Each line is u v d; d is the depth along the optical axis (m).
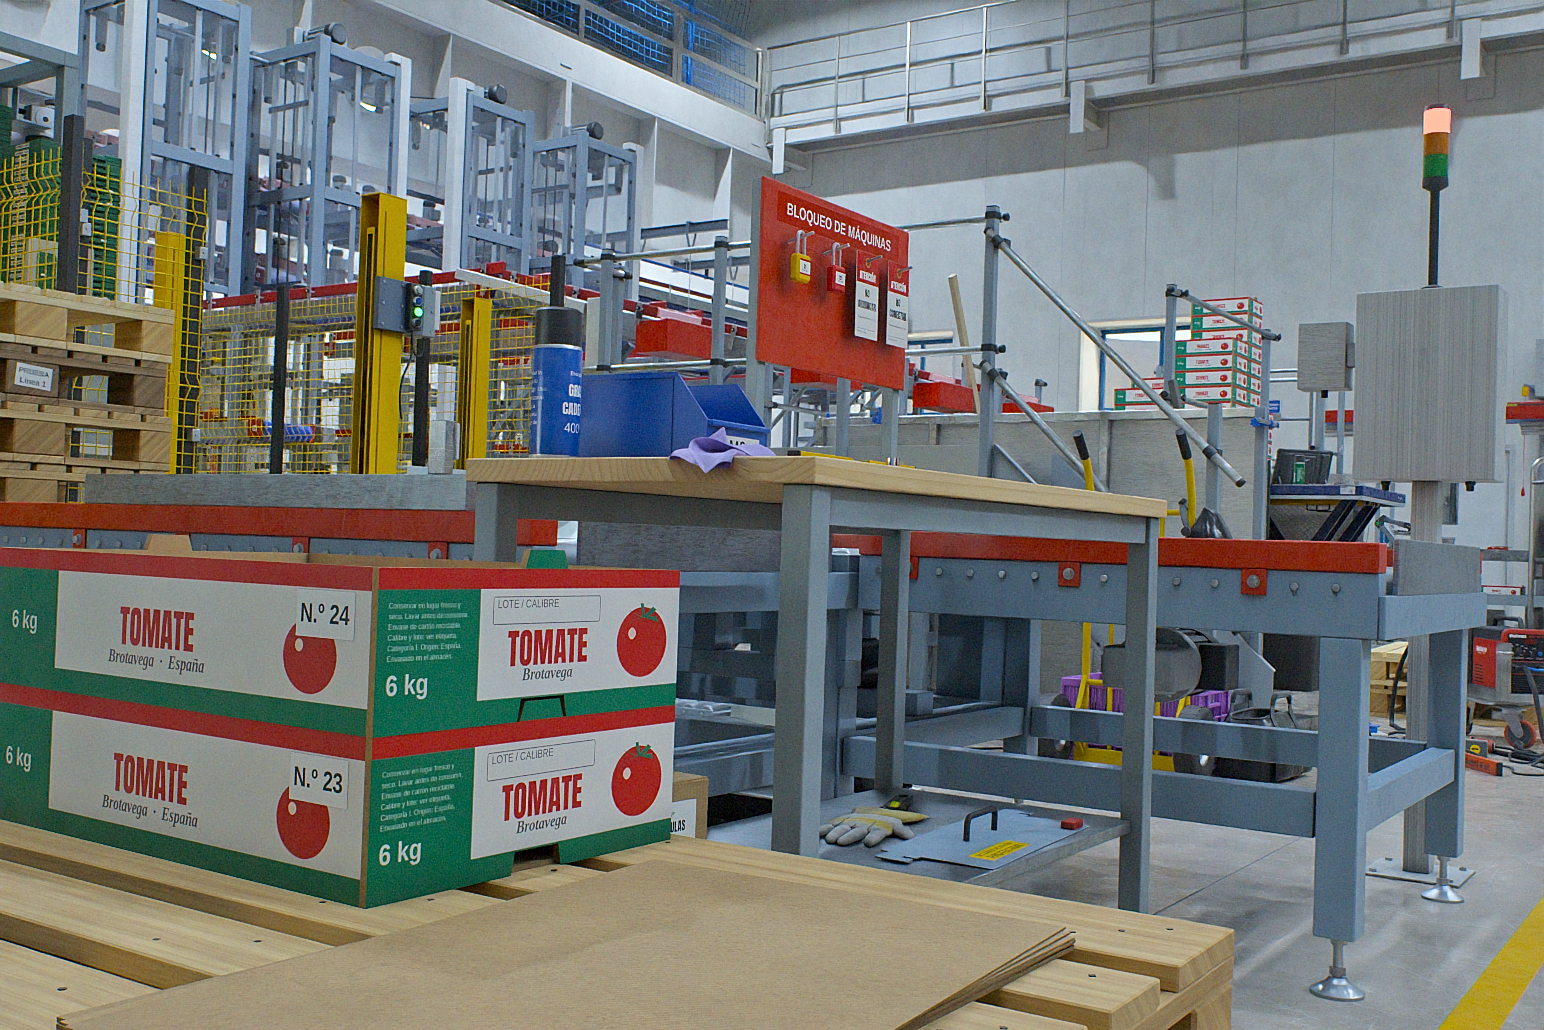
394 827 1.243
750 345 2.426
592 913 1.179
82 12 10.915
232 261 11.010
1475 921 3.134
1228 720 5.079
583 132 14.155
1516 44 16.622
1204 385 9.887
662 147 20.174
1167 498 6.396
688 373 12.043
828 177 21.819
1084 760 5.225
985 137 20.395
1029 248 19.962
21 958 1.052
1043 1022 0.984
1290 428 17.937
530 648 1.373
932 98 20.124
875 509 1.763
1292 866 3.639
